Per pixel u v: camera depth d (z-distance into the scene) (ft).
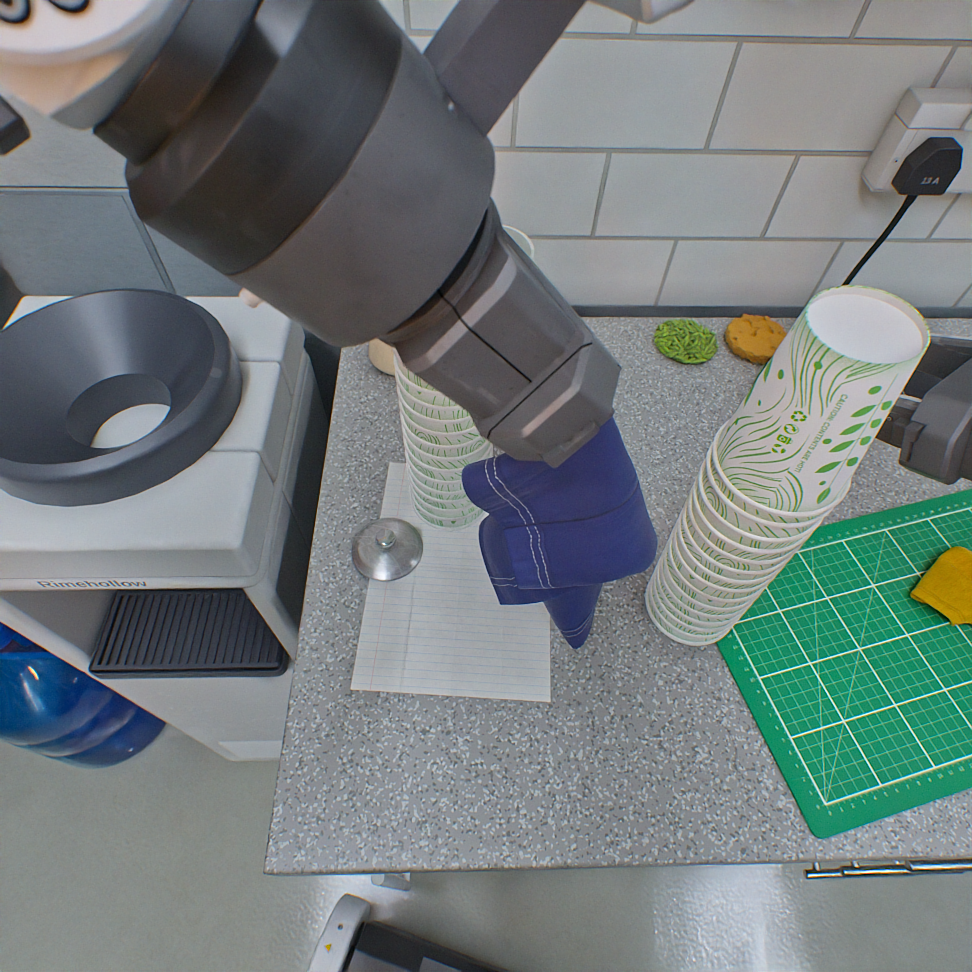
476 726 1.628
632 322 2.556
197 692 2.835
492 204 0.675
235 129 0.450
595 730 1.629
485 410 0.739
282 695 2.907
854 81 1.903
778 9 1.743
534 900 3.860
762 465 1.094
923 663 1.744
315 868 1.439
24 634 2.233
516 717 1.644
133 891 3.837
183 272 2.421
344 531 1.955
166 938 3.708
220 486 1.806
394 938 3.250
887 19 1.769
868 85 1.913
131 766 4.241
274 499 2.060
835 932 3.804
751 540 1.258
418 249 0.564
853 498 2.076
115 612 2.619
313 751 1.583
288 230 0.516
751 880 3.948
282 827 1.485
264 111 0.450
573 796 1.538
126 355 2.098
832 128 2.018
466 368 0.681
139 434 2.158
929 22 1.778
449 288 0.648
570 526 1.179
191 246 0.549
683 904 3.867
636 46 1.811
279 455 2.091
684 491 2.075
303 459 2.412
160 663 2.497
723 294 2.567
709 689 1.698
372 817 1.501
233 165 0.467
